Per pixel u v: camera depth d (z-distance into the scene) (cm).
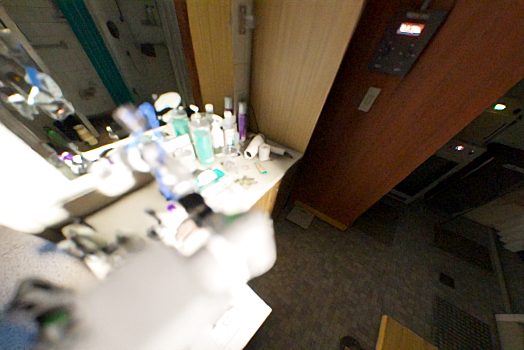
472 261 164.3
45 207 53.8
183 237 59.7
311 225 178.7
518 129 141.0
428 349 79.7
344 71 94.4
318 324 122.1
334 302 132.3
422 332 123.7
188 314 13.4
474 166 153.4
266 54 79.8
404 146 100.3
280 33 71.4
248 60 85.0
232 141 95.2
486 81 70.0
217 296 16.6
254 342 112.9
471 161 148.8
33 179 47.9
